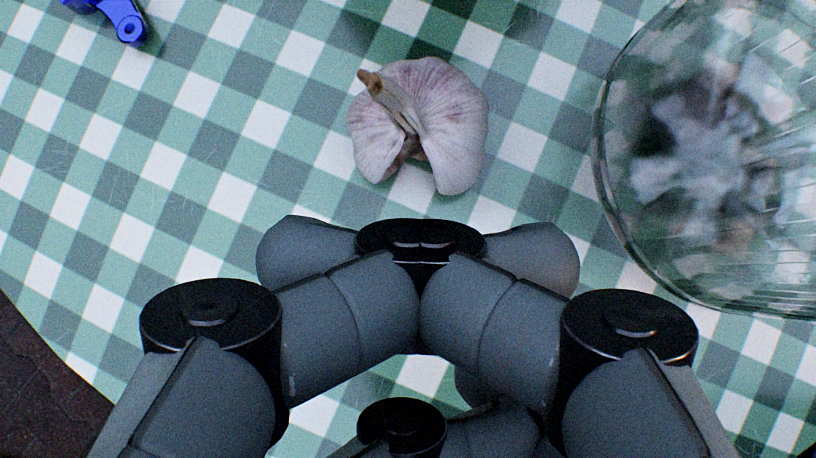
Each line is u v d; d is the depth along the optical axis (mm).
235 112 287
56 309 281
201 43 289
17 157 286
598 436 66
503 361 84
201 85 288
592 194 283
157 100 287
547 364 80
